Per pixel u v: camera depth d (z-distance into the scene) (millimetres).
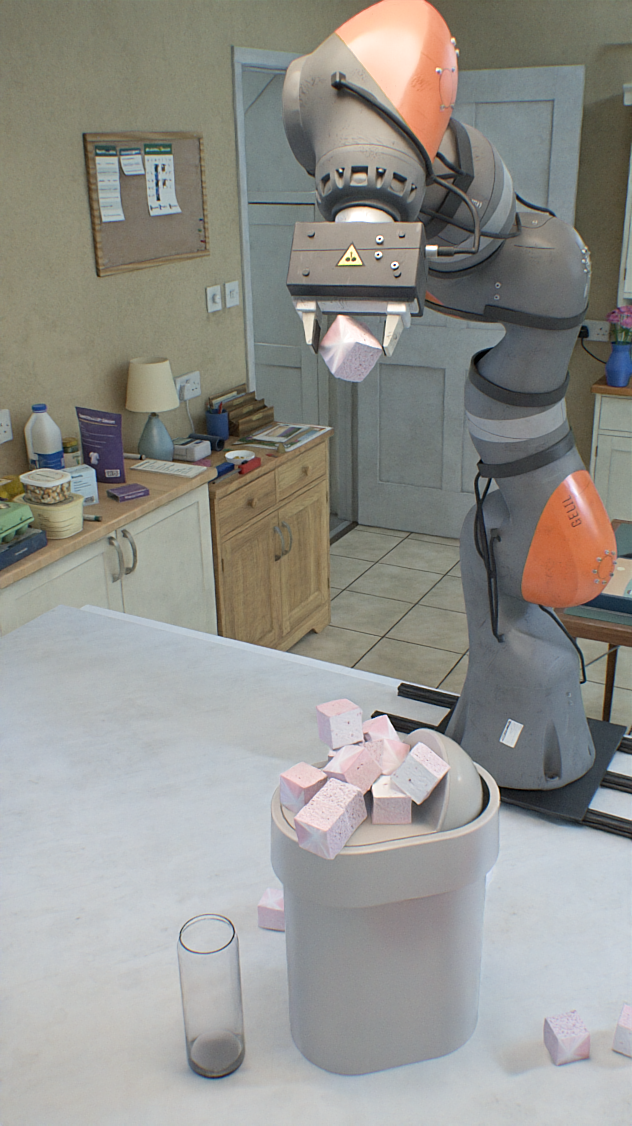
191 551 3044
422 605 4228
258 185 4832
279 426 3762
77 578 2596
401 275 887
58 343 2995
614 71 4050
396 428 4835
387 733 1132
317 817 994
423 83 909
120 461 2887
